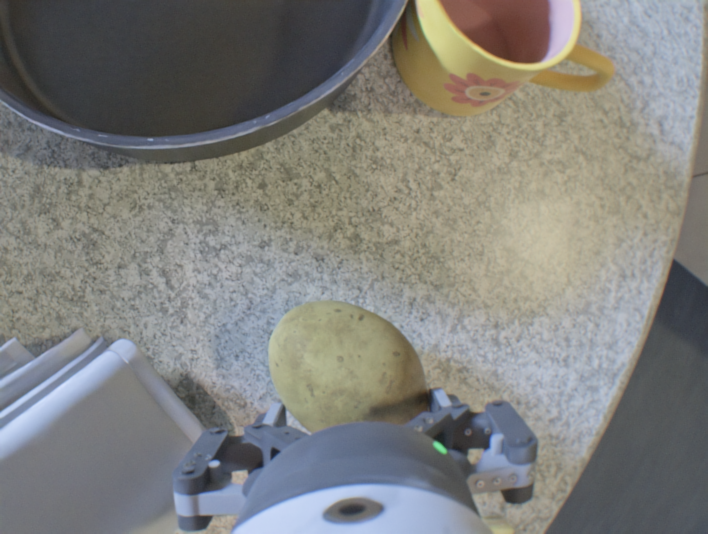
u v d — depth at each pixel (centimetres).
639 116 29.4
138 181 33.4
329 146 32.2
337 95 30.5
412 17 26.3
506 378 29.1
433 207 31.0
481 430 20.0
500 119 30.9
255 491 14.0
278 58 32.9
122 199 33.4
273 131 29.2
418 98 31.3
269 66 32.9
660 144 28.9
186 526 18.1
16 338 33.3
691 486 94.5
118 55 34.2
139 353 29.5
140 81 33.8
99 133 26.5
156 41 34.0
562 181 29.9
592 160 29.7
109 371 28.0
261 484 14.1
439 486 10.9
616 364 27.9
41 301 33.3
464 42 22.0
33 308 33.3
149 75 33.8
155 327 32.3
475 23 30.5
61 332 32.9
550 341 28.9
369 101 32.1
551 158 30.2
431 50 25.6
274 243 32.0
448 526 8.4
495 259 30.1
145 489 24.9
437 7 22.3
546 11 24.3
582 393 28.1
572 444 27.7
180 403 28.8
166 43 33.9
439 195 31.0
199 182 32.9
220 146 29.0
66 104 34.3
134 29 34.3
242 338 31.6
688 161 28.4
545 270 29.5
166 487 25.4
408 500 9.5
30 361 29.6
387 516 8.8
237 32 33.4
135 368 28.9
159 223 32.9
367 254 31.2
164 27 34.0
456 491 11.0
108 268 33.0
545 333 29.1
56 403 25.4
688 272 104.6
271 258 31.9
